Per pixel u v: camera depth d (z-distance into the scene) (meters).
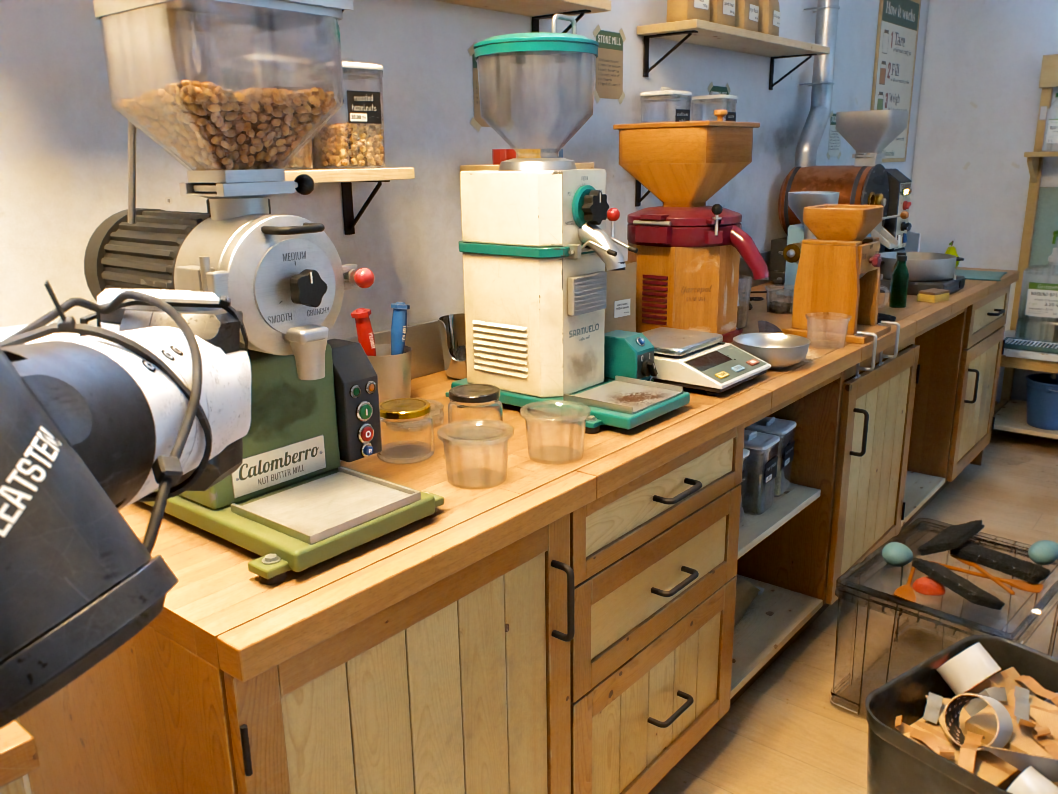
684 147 2.043
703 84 2.776
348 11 1.706
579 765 1.512
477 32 1.981
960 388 3.242
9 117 1.282
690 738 1.852
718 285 2.147
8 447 0.314
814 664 2.350
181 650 0.980
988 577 2.093
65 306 0.515
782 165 3.312
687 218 2.088
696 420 1.636
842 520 2.400
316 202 1.719
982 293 3.130
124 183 1.426
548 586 1.355
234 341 0.568
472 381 1.774
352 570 1.063
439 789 1.233
